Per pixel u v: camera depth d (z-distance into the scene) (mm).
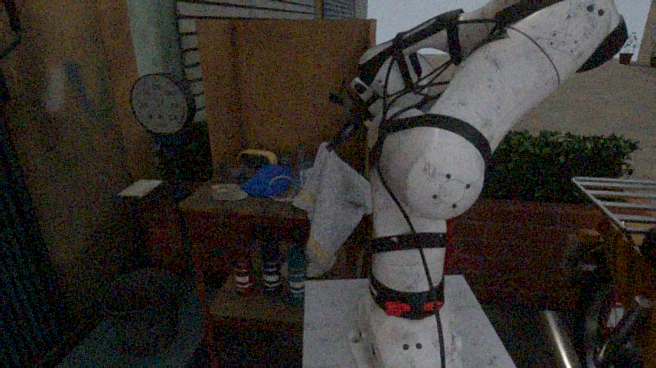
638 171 3435
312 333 673
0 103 1289
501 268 1735
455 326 687
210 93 1330
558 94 7173
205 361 1503
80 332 1641
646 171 3434
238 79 1543
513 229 1658
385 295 571
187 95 1534
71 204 1516
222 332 1646
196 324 1591
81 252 1578
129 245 1874
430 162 421
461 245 1724
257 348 1565
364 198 1092
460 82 482
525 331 1644
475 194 440
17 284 1388
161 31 2035
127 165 1830
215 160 1395
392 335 554
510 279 1749
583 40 459
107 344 1488
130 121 1834
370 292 608
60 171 1457
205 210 1168
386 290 571
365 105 994
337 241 1090
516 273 1733
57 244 1487
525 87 467
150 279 1567
